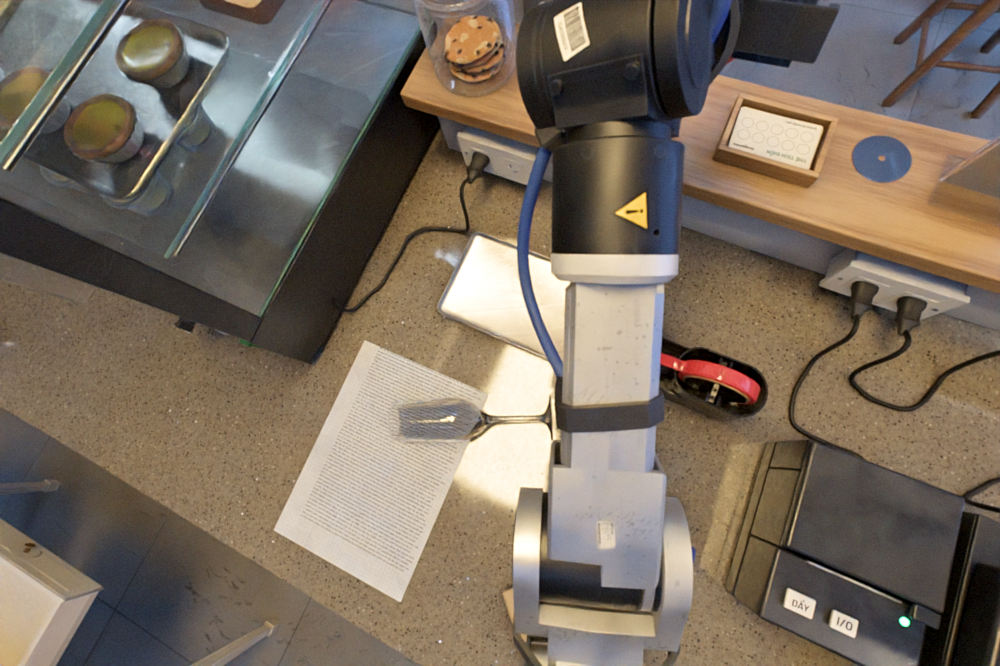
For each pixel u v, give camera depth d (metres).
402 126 0.695
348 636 1.461
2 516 1.720
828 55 1.723
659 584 0.239
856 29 1.733
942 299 0.535
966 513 0.496
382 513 0.660
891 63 1.682
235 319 0.532
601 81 0.186
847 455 0.489
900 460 0.589
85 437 0.752
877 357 0.622
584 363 0.217
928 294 0.537
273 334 0.604
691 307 0.672
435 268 0.741
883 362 0.561
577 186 0.198
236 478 0.701
